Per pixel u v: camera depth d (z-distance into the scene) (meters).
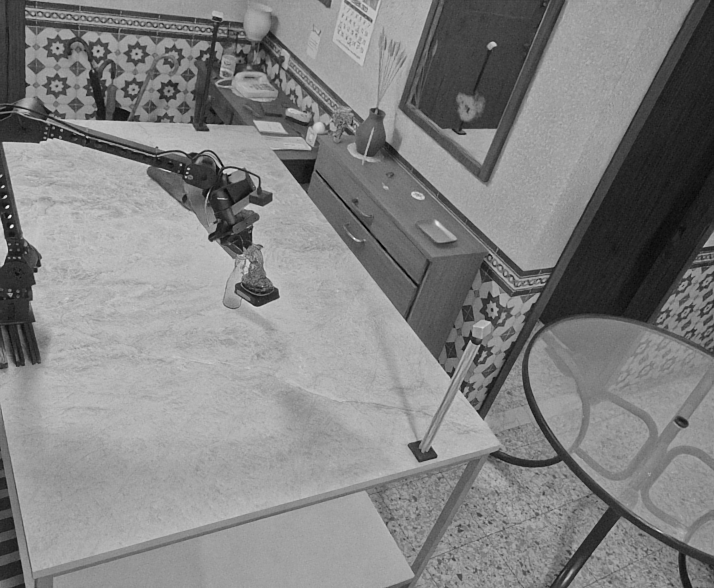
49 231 2.195
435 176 2.919
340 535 2.387
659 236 3.502
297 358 2.037
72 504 1.488
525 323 2.806
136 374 1.824
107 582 2.049
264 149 3.038
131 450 1.634
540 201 2.465
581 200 2.465
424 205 2.844
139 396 1.768
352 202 2.871
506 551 2.806
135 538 1.465
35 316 1.891
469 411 2.055
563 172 2.368
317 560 2.289
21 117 1.506
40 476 1.519
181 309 2.071
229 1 3.851
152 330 1.968
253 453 1.722
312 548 2.319
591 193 2.469
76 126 1.584
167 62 3.896
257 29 3.765
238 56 4.080
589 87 2.245
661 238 3.495
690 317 3.628
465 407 2.064
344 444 1.824
